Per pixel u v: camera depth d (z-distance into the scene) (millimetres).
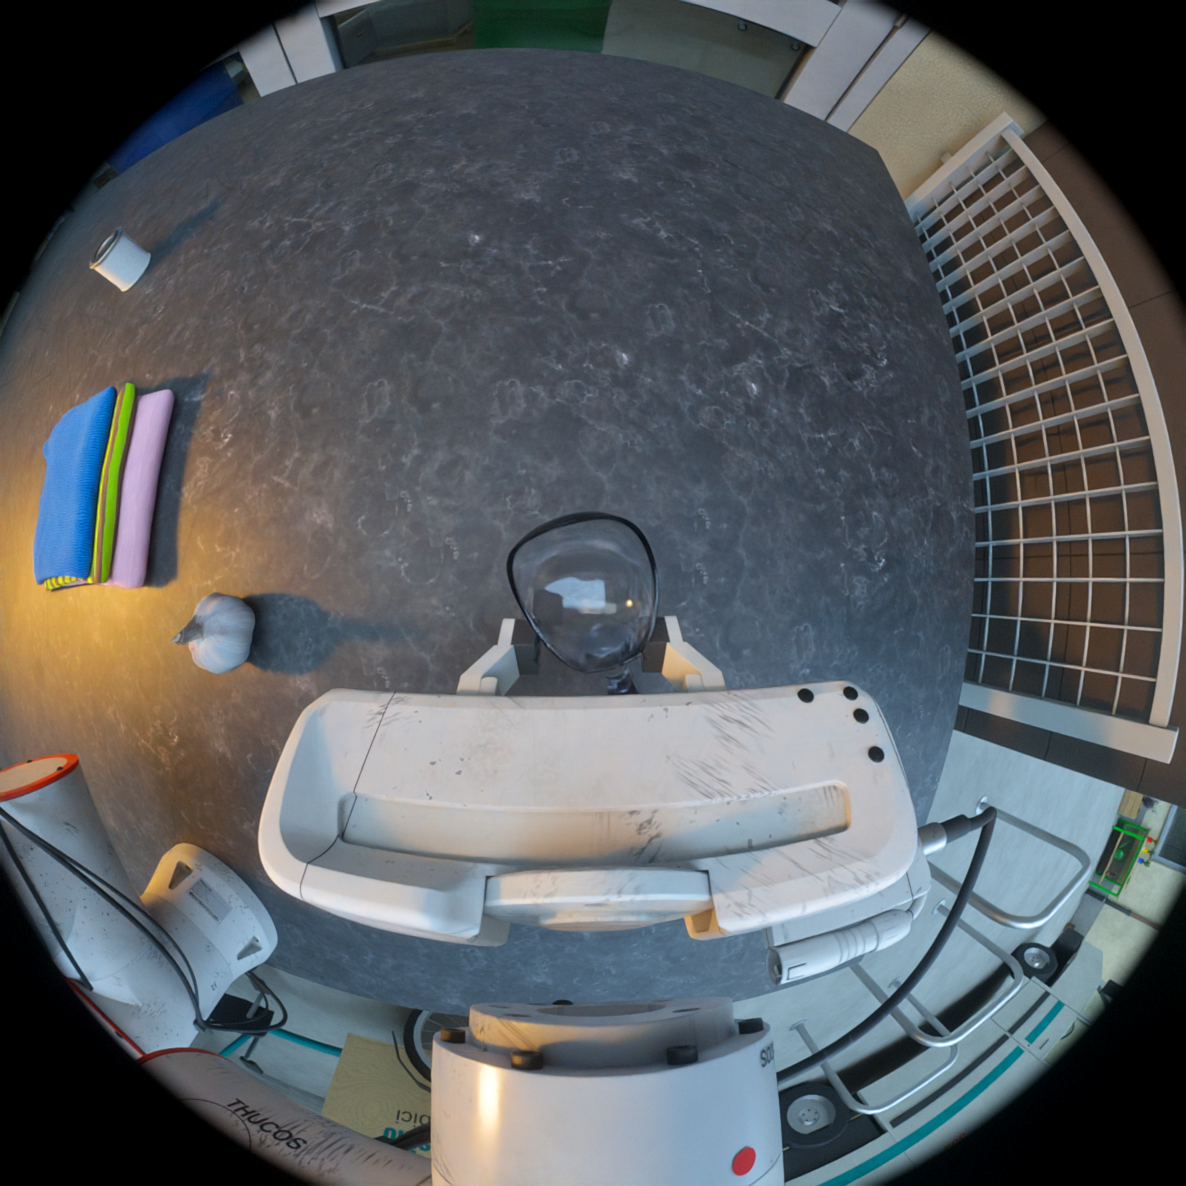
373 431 245
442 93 227
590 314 262
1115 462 268
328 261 230
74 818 89
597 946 275
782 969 68
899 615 302
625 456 268
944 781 1309
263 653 237
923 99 209
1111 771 243
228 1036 842
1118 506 274
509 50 231
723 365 276
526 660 160
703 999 69
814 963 67
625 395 267
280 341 229
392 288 241
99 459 168
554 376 260
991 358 492
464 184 242
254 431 230
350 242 232
